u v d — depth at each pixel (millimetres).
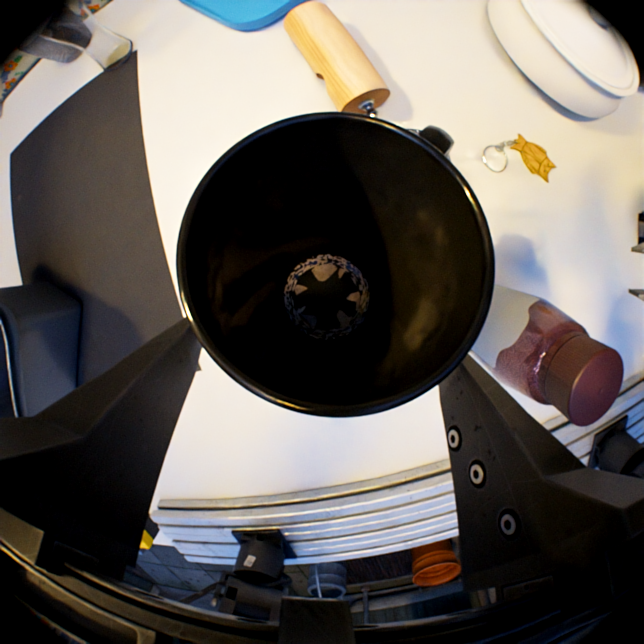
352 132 84
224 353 72
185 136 258
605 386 107
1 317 176
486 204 260
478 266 80
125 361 65
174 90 244
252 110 250
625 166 225
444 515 312
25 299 235
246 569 271
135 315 309
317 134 85
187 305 71
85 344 325
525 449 54
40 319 233
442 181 84
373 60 229
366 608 1364
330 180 112
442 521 313
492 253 75
